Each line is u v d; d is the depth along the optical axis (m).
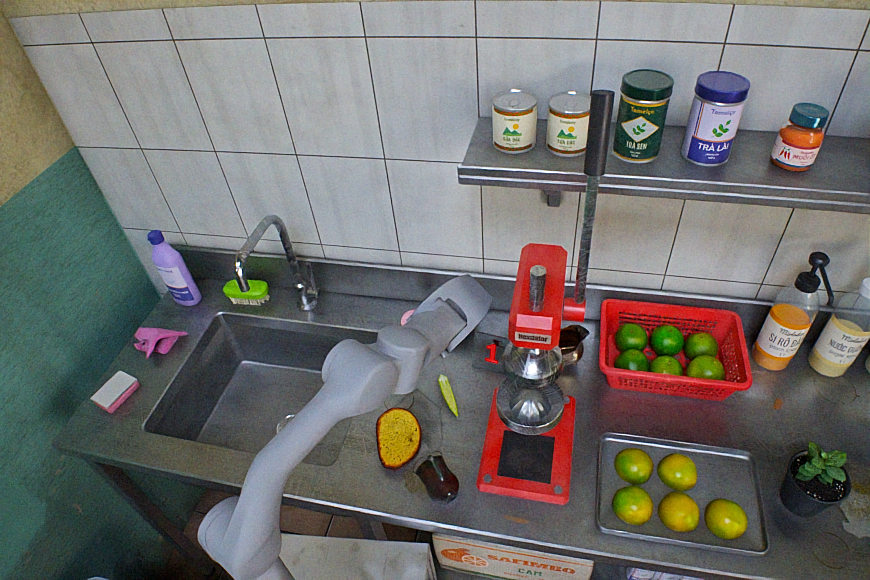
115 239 1.493
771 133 0.940
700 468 1.048
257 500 0.578
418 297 1.414
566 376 1.229
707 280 1.203
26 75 1.178
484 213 1.208
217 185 1.317
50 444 1.342
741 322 1.243
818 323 1.196
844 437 1.071
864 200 0.784
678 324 1.288
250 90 1.117
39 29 1.114
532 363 0.836
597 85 0.963
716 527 0.950
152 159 1.303
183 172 1.311
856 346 1.095
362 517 1.065
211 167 1.281
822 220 1.043
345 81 1.060
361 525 1.157
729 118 0.823
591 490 1.039
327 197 1.271
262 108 1.141
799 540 0.940
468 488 1.060
